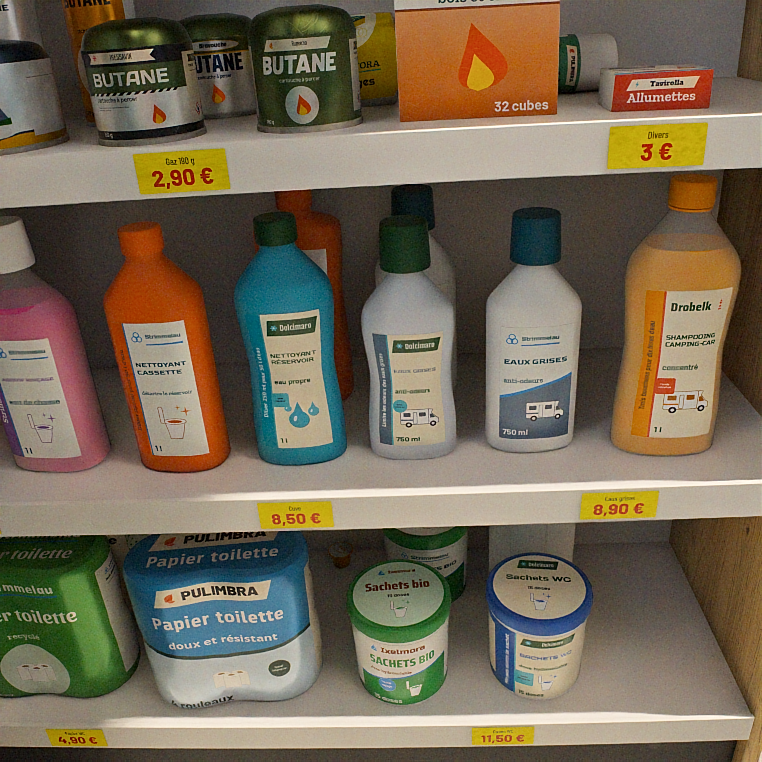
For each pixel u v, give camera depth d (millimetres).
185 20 679
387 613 811
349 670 904
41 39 710
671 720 806
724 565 877
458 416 806
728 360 846
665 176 839
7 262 659
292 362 687
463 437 767
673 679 860
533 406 705
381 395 709
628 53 781
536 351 679
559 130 525
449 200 861
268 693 854
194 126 597
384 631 791
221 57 680
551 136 527
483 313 924
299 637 835
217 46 675
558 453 729
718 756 862
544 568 860
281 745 846
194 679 835
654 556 1052
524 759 874
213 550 814
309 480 714
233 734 840
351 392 859
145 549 822
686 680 857
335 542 1101
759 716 799
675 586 995
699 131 521
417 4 559
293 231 650
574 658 830
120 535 943
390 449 731
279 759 889
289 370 691
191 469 734
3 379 704
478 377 886
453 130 527
